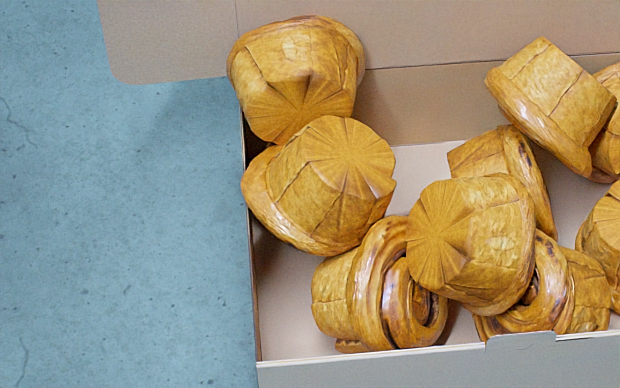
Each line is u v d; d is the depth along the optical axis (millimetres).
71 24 1219
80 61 1194
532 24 1052
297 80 976
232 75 1018
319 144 971
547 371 968
